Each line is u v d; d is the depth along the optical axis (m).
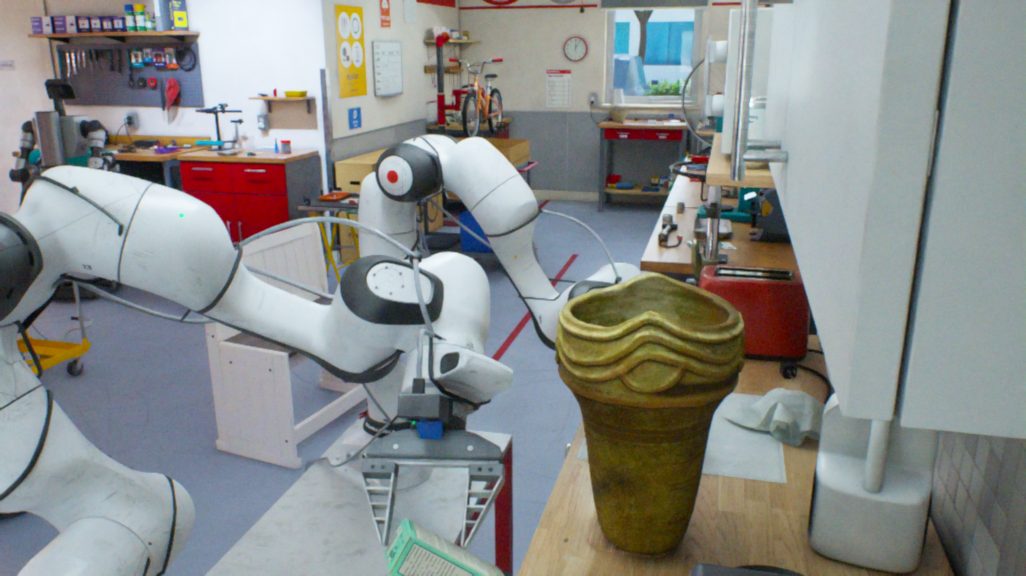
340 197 5.538
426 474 1.670
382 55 6.892
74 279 0.844
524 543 2.766
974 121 0.256
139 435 3.552
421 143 1.423
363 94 6.612
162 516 0.882
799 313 1.857
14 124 6.846
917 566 1.130
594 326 1.040
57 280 0.848
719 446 1.495
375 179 1.487
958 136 0.258
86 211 0.781
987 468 1.064
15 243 0.745
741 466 1.423
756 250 2.942
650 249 2.964
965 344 0.275
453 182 1.412
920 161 0.265
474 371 0.814
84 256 0.793
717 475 1.395
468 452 0.823
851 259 0.297
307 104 6.073
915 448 1.119
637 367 1.007
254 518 2.919
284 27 5.967
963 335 0.275
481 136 7.953
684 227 3.325
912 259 0.274
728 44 1.429
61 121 5.282
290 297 0.949
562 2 8.429
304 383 4.104
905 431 1.119
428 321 0.851
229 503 3.016
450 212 8.376
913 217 0.270
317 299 3.839
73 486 0.828
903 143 0.264
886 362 0.286
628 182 8.672
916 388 0.284
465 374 0.817
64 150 5.337
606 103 8.690
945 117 0.258
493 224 1.400
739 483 1.369
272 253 3.579
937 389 0.282
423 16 7.768
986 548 1.045
